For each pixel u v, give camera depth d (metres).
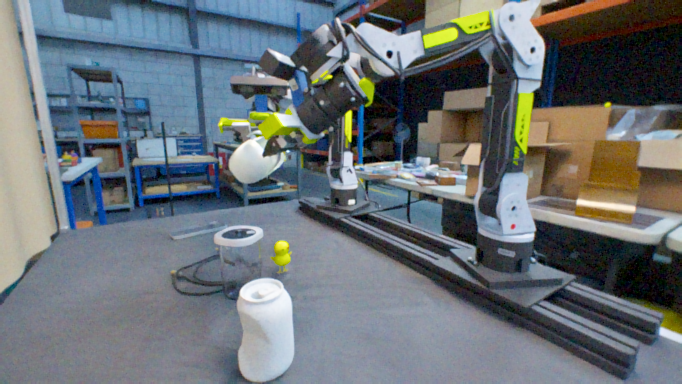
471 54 4.422
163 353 0.426
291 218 1.074
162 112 6.546
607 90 3.577
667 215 1.176
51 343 0.445
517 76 0.466
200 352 0.428
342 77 0.413
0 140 0.657
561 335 0.442
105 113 5.999
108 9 5.963
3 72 0.692
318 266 0.698
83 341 0.449
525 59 0.471
